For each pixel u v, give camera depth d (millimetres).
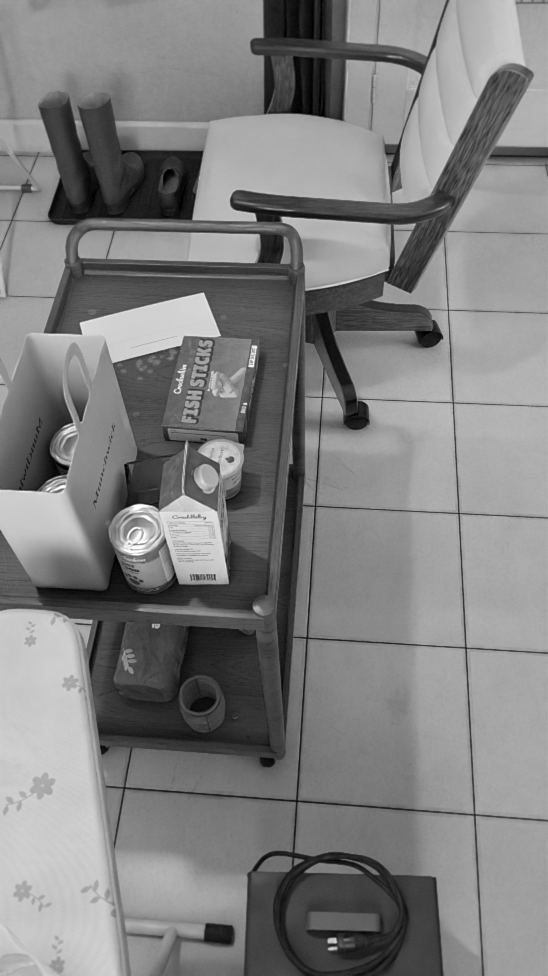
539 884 1549
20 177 2835
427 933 1249
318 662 1811
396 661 1806
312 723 1736
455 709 1742
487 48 1437
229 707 1632
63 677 864
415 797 1645
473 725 1722
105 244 2621
